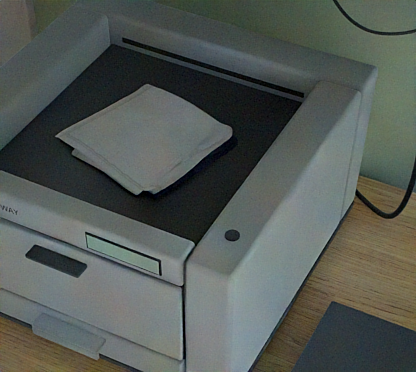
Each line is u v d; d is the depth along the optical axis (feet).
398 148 3.721
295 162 2.759
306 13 3.480
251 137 3.021
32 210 2.632
